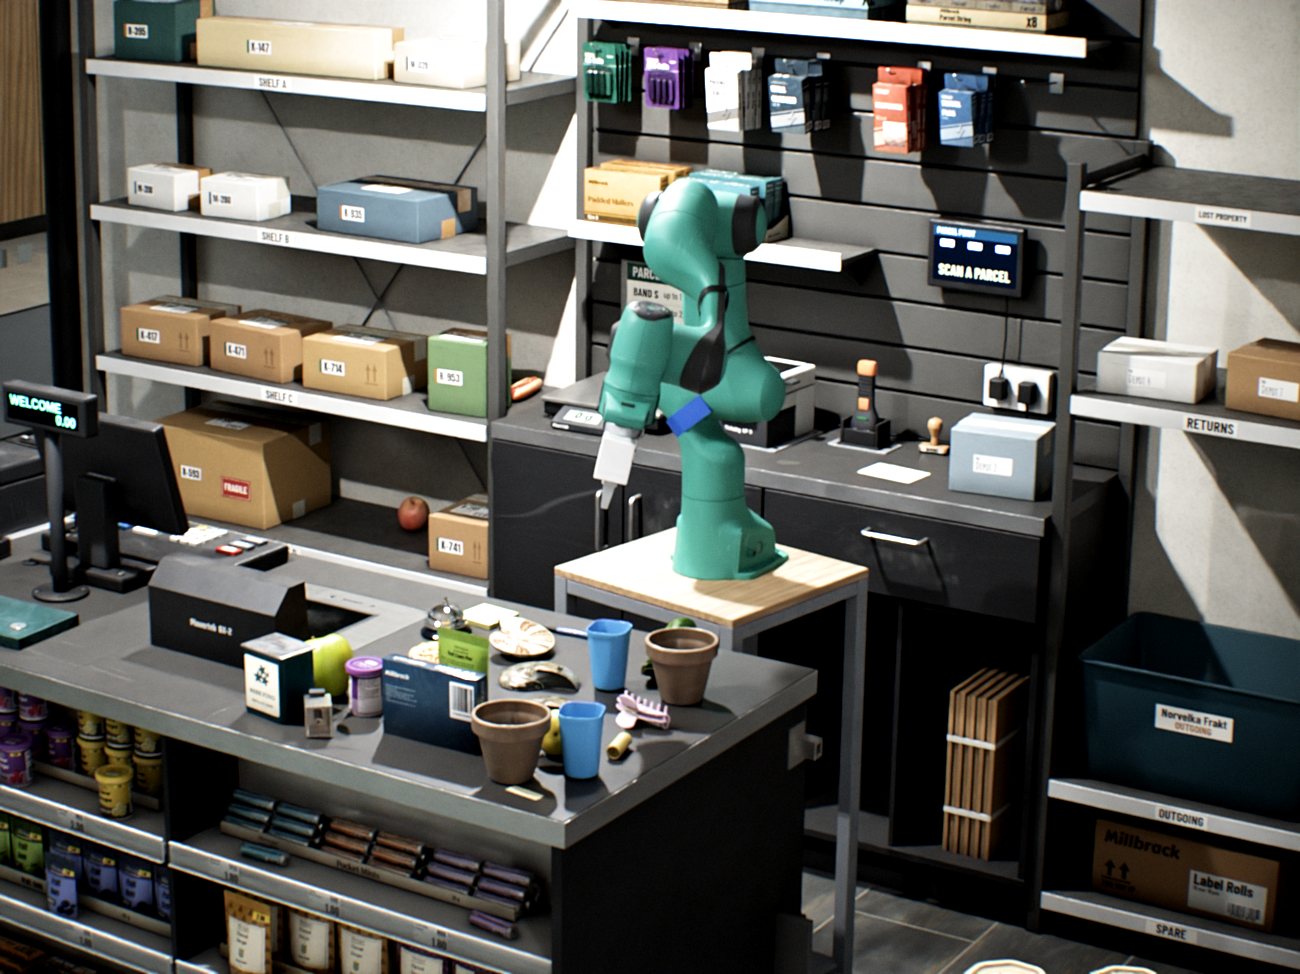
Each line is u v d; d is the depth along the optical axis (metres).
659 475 5.485
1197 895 5.068
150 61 6.135
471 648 3.887
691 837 3.894
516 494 5.702
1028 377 5.377
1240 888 5.010
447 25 6.079
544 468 5.647
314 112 6.348
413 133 6.194
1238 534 5.239
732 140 5.692
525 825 3.589
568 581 4.599
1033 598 5.056
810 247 5.549
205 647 4.157
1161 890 5.114
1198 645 5.288
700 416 4.502
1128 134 5.183
